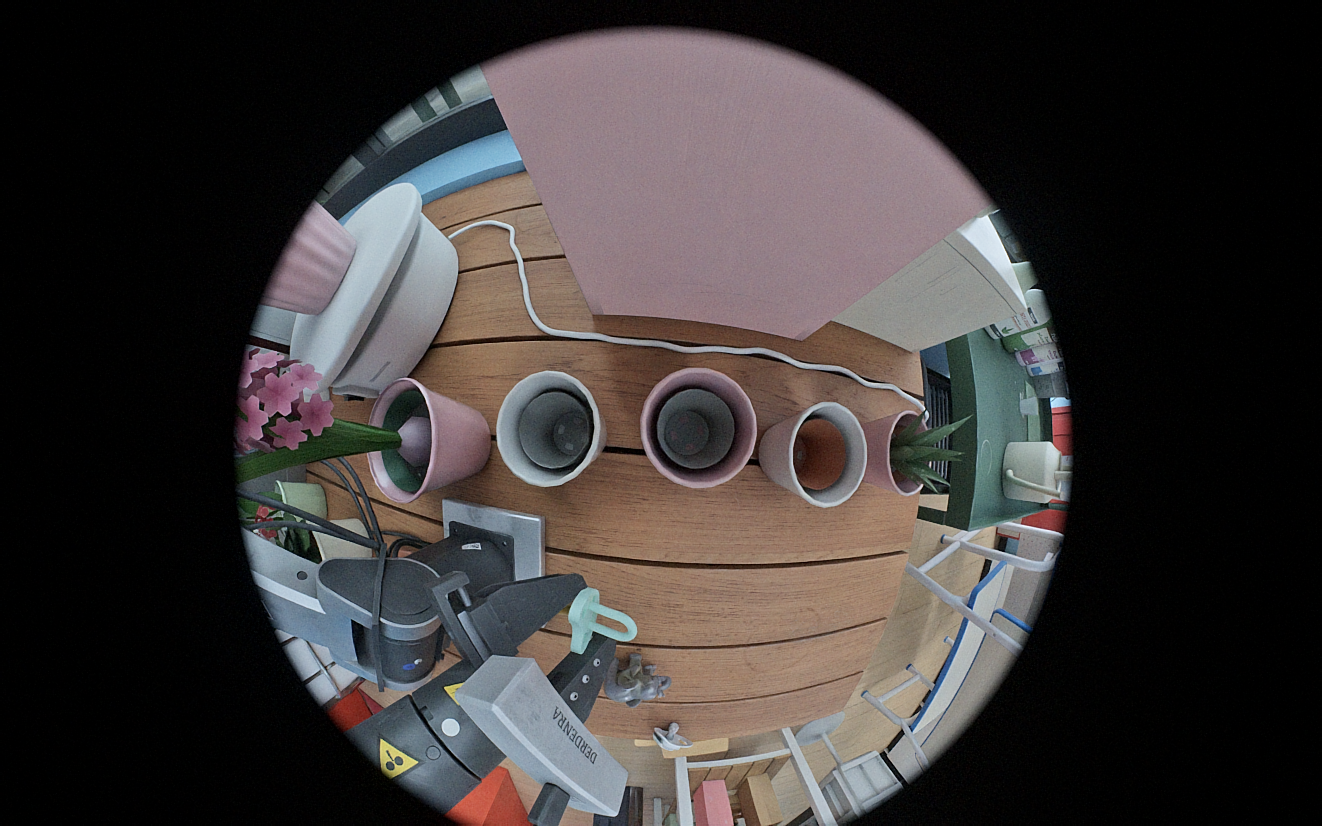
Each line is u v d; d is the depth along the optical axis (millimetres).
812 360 239
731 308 204
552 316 239
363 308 120
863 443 164
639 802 707
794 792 839
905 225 65
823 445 204
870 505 239
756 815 388
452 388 239
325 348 116
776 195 82
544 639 239
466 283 239
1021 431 219
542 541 230
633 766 839
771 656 239
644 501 239
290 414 51
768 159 63
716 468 188
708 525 239
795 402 239
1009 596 455
